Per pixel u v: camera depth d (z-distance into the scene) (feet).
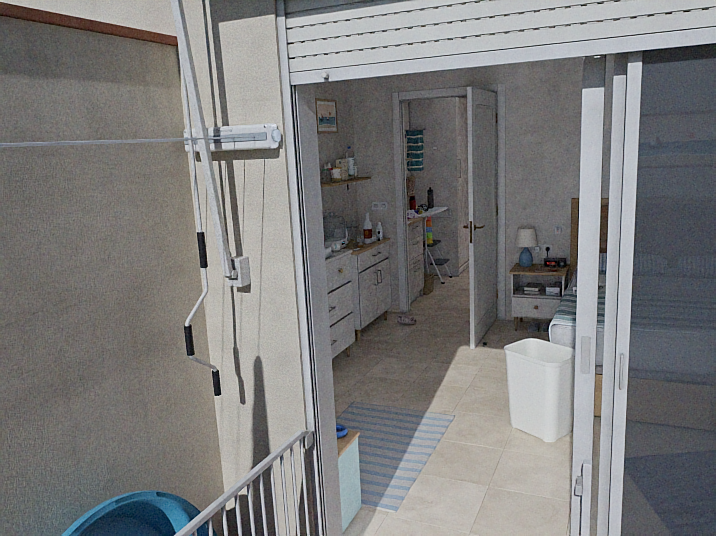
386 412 13.055
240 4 6.446
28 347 5.334
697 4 4.886
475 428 12.177
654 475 5.981
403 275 20.227
